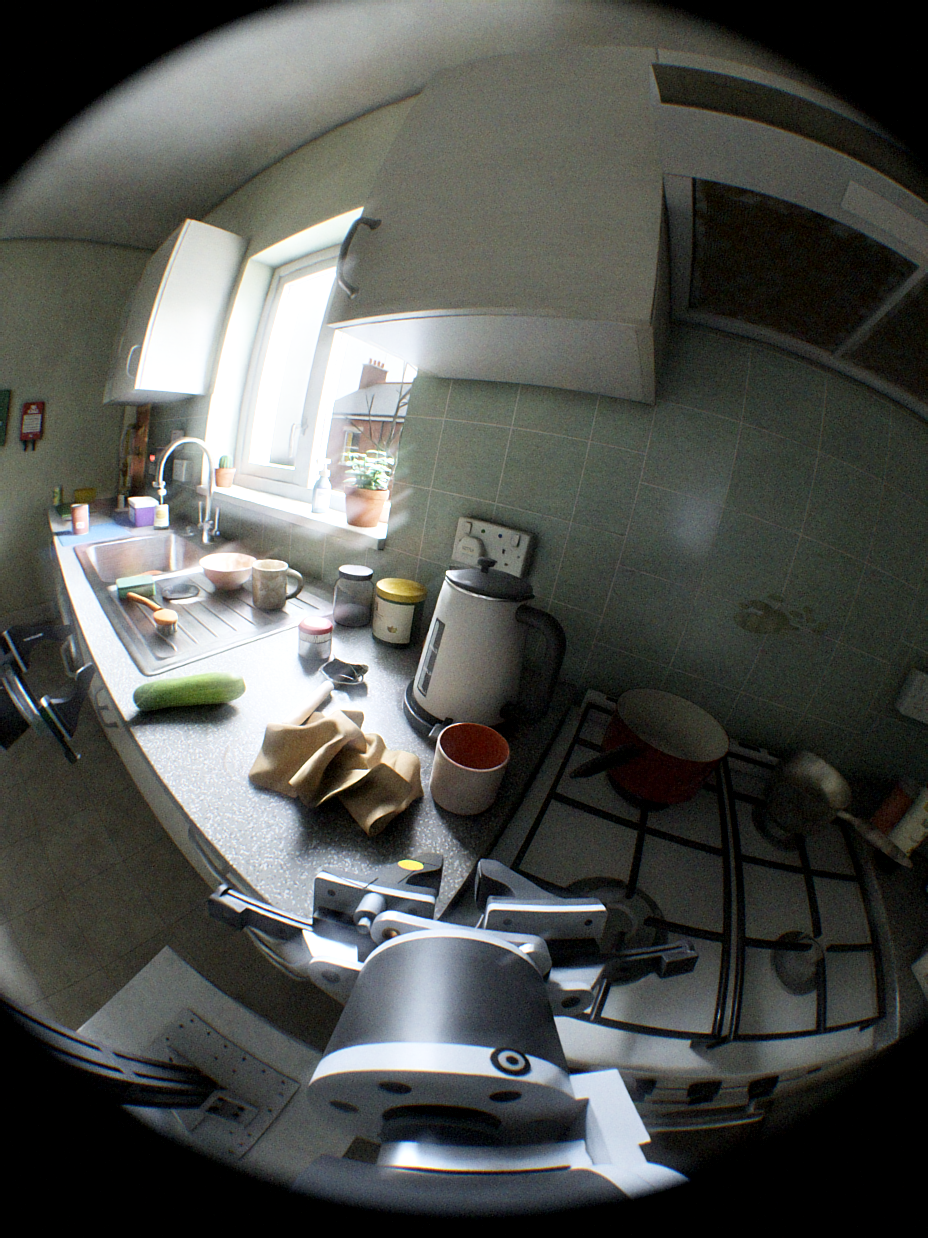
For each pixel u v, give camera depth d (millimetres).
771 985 165
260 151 667
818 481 443
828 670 484
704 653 593
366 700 546
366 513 895
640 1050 138
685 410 525
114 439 1752
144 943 467
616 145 205
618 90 150
